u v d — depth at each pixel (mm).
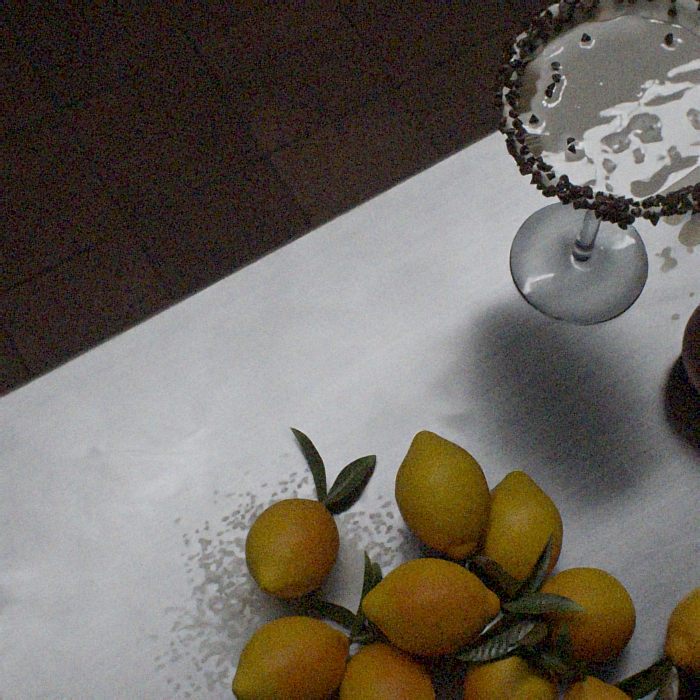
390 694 666
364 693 669
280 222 1812
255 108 1873
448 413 767
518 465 756
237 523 745
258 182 1833
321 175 1836
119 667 720
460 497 682
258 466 757
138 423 767
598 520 745
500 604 685
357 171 1837
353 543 741
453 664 718
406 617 665
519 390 771
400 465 705
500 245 803
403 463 701
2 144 1857
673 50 652
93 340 1755
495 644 675
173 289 1779
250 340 784
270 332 786
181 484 754
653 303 789
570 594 681
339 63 1897
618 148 634
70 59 1904
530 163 620
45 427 767
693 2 651
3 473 758
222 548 741
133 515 748
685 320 785
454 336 784
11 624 728
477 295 792
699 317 733
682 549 739
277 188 1830
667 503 748
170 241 1804
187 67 1897
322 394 772
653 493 750
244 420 767
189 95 1882
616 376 774
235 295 794
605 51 652
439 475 683
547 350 780
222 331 786
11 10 1932
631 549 739
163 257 1796
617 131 637
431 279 796
